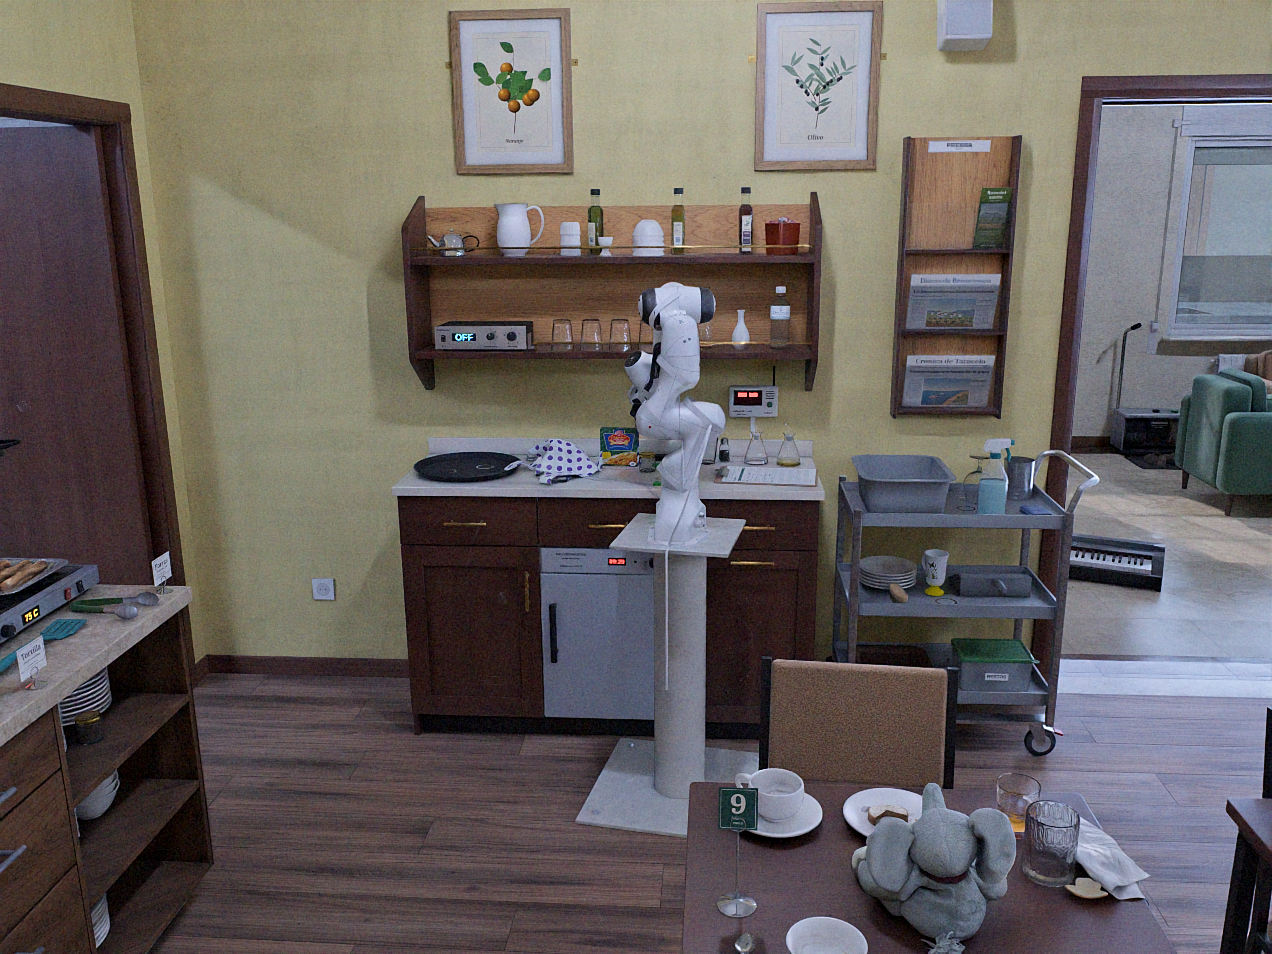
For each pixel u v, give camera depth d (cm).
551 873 295.1
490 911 279.5
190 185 377.5
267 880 293.1
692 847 177.4
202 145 373.7
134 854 244.6
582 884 290.2
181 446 401.7
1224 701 391.3
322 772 348.8
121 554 389.5
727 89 355.9
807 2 345.4
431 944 267.1
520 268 373.6
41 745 210.3
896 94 352.2
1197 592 499.6
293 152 371.9
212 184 376.8
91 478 383.0
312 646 418.4
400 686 410.6
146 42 366.5
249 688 410.0
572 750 361.4
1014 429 376.5
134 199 365.0
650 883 290.4
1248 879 188.8
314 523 405.6
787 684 224.2
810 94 353.5
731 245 345.2
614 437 368.7
